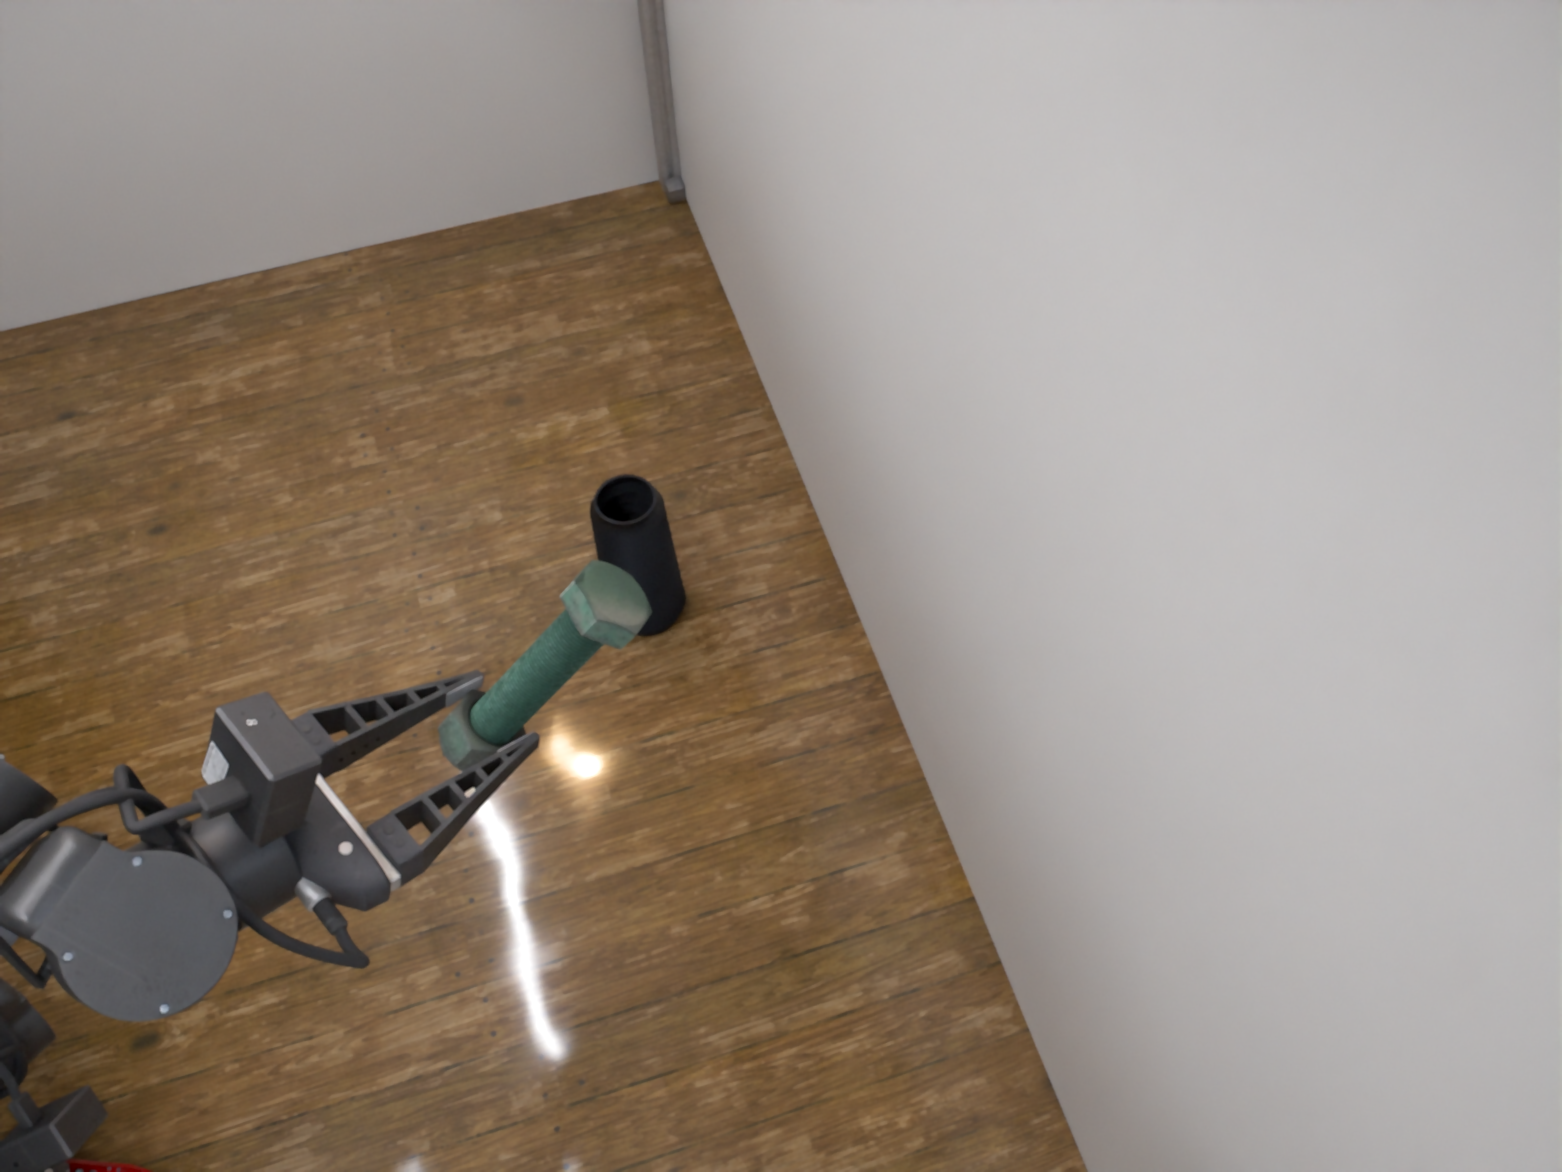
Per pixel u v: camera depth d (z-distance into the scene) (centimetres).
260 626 103.1
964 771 83.1
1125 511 48.4
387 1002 86.6
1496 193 26.4
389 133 117.6
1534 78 24.7
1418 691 33.7
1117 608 51.7
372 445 113.2
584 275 124.4
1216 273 37.7
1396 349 30.8
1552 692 28.8
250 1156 81.3
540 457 112.1
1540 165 25.1
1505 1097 34.7
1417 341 30.0
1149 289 41.9
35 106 105.1
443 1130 82.0
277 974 87.7
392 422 114.6
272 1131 82.1
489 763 58.4
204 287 124.4
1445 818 34.0
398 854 53.8
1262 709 42.2
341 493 110.3
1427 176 28.2
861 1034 84.9
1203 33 35.0
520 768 95.9
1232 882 48.1
